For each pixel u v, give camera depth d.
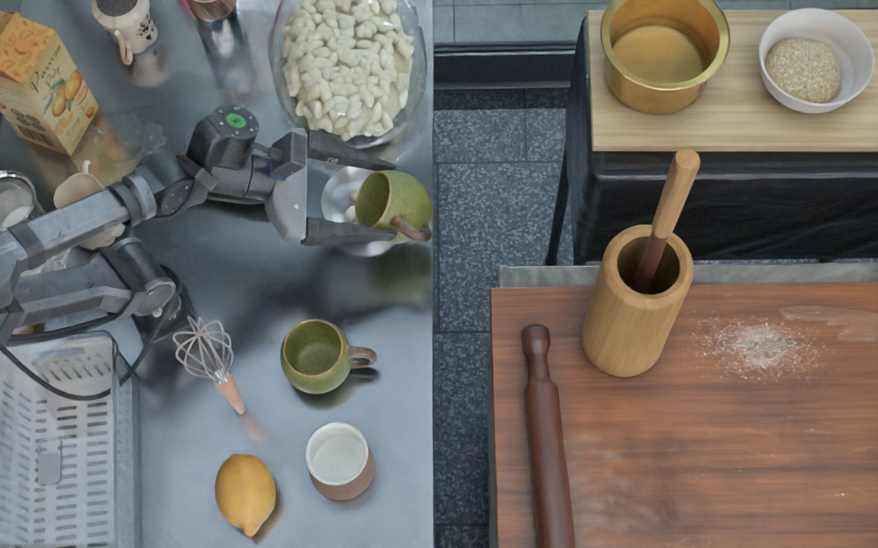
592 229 1.743
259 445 1.534
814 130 1.594
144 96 1.746
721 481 1.490
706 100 1.617
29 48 1.531
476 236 2.543
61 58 1.593
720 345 1.561
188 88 1.749
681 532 1.467
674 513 1.476
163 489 1.515
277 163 1.399
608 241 1.781
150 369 1.579
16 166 1.706
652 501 1.483
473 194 2.582
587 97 1.649
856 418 1.517
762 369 1.546
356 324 1.596
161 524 1.498
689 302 1.586
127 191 1.330
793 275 1.671
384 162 1.535
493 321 1.583
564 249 2.525
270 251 1.642
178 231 1.658
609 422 1.524
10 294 1.257
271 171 1.405
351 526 1.490
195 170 1.356
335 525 1.491
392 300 1.609
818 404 1.526
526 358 1.561
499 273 1.690
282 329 1.596
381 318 1.599
